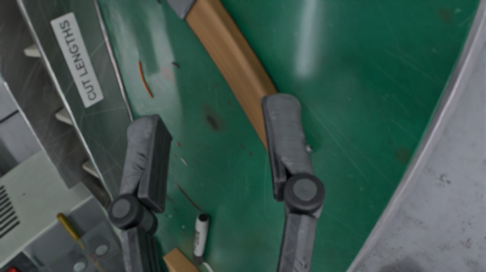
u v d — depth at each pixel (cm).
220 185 24.4
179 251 51.6
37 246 45.4
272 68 12.0
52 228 45.3
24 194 49.9
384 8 6.3
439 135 9.5
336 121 11.4
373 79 8.6
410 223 22.9
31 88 29.2
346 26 7.8
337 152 12.6
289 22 9.4
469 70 6.4
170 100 21.0
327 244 17.9
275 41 10.6
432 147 9.9
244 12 10.5
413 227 22.9
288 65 11.2
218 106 17.2
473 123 13.1
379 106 9.2
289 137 8.3
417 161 9.5
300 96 12.0
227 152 20.2
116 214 9.1
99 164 30.1
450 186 17.4
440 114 7.5
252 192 21.2
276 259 25.0
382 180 11.5
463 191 16.7
